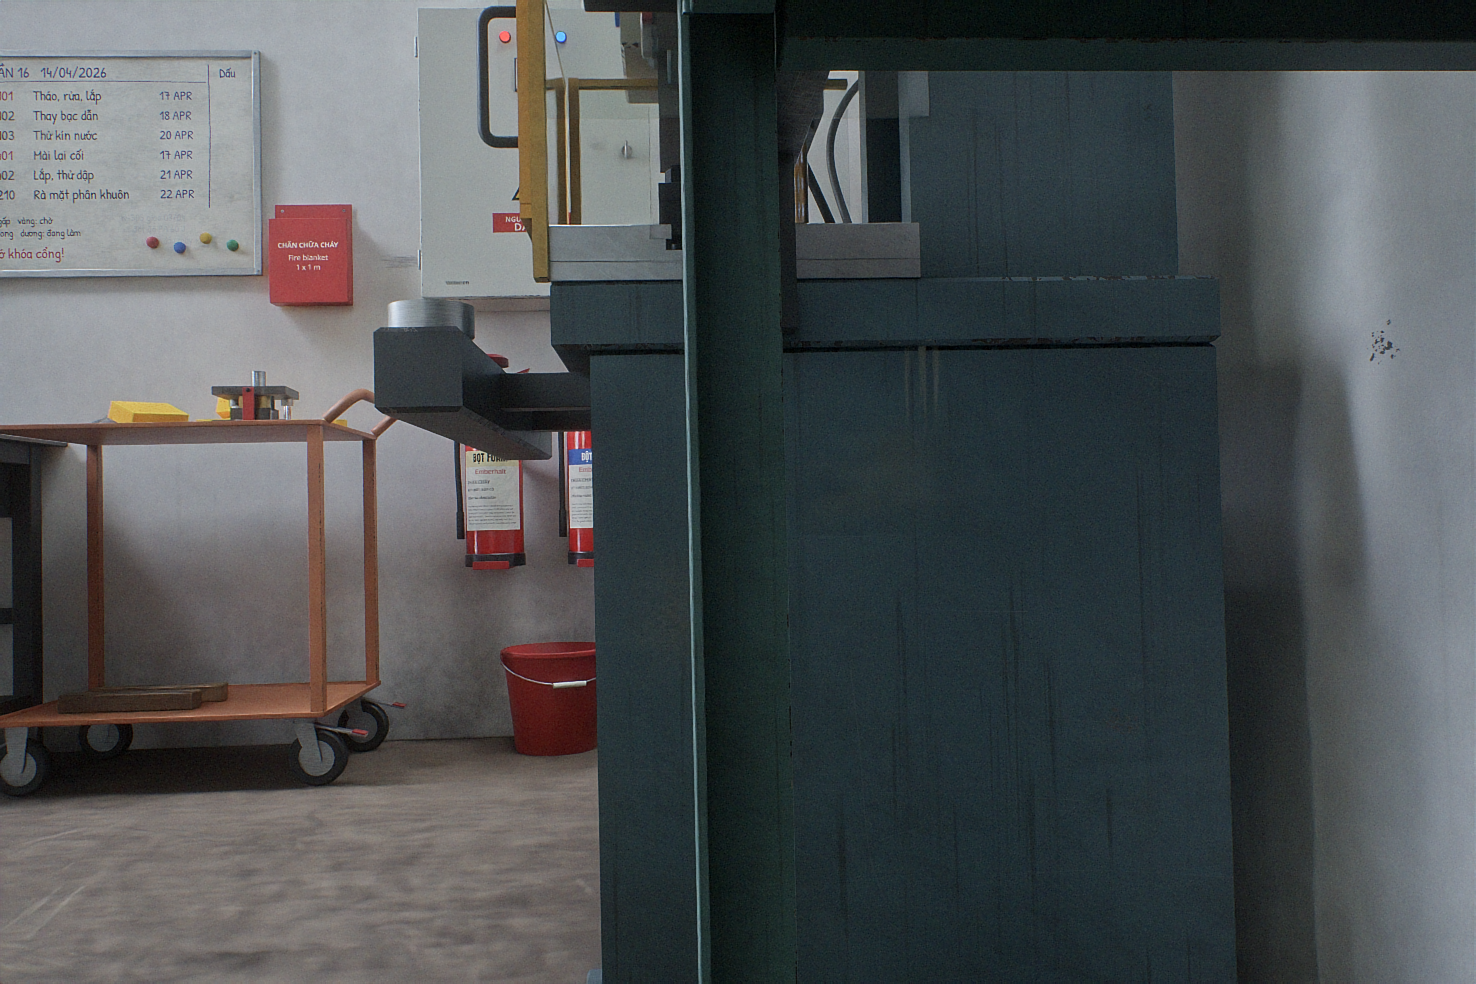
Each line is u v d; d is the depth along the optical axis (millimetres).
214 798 2455
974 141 1035
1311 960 1033
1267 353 1086
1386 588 914
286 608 3062
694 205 595
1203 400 974
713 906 586
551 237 935
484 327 3114
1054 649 960
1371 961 944
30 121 3045
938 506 958
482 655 3090
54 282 3050
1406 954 899
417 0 3128
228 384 3069
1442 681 850
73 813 2352
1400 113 884
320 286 3037
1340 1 577
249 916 1699
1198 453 972
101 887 1855
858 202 3185
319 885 1839
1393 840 912
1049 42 570
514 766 2709
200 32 3090
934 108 1033
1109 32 570
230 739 3044
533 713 2819
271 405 2602
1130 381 971
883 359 959
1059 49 579
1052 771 957
